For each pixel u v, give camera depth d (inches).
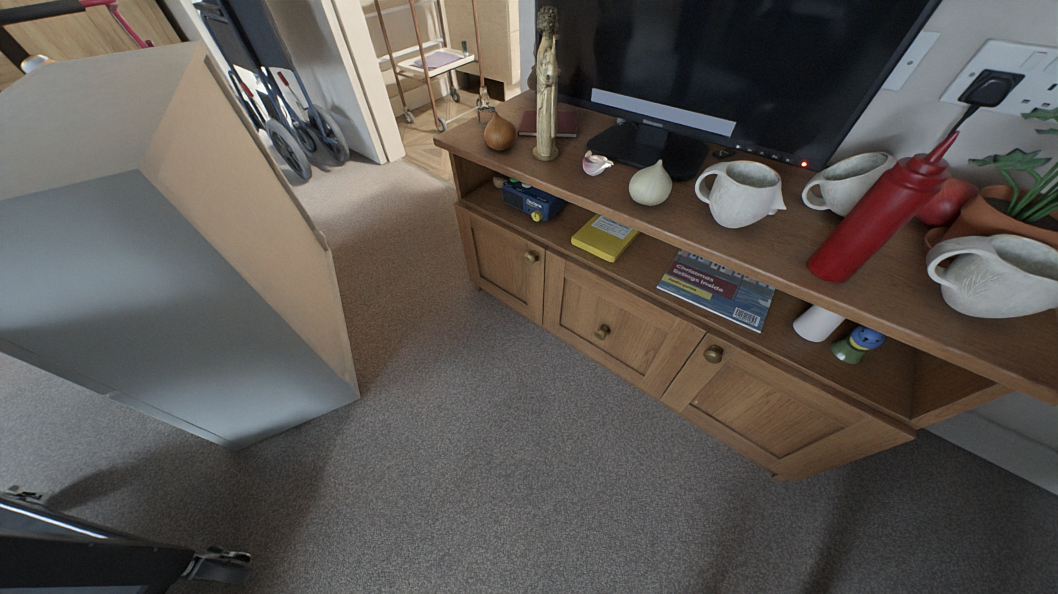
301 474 35.63
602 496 33.46
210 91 34.23
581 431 37.56
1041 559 29.12
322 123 71.60
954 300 17.42
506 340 45.51
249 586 29.81
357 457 36.55
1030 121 20.89
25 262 18.23
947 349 16.66
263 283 28.85
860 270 20.03
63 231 18.08
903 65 22.49
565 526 31.98
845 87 19.39
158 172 19.34
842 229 17.88
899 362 23.91
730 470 34.55
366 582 29.79
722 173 20.92
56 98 25.27
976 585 28.23
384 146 74.52
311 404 37.50
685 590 28.76
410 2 65.33
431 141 83.23
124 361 24.54
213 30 59.78
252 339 28.22
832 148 21.47
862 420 22.60
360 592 29.36
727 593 28.51
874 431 22.51
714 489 33.52
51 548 18.69
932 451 35.00
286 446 37.52
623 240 32.08
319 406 38.38
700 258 30.99
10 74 93.42
